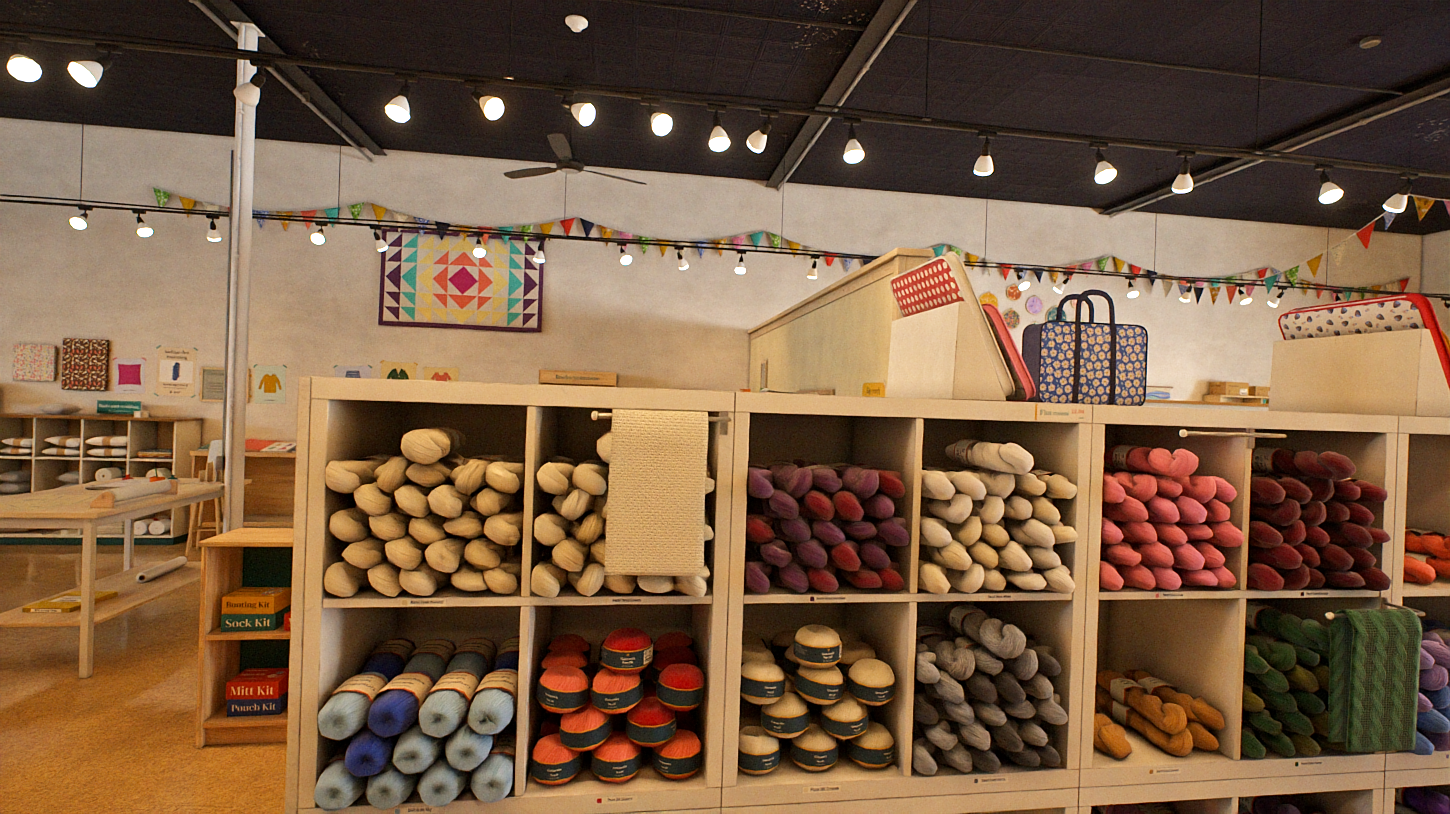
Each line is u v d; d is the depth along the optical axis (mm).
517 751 1200
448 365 7421
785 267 7964
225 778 2778
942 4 4331
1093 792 1362
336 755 1184
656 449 1126
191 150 7028
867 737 1325
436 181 7385
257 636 3034
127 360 6958
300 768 1145
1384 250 9178
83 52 5361
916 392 1548
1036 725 1348
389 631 1485
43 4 4689
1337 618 1370
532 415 1198
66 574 5574
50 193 6844
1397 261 9210
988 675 1356
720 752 1250
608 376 7374
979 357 1382
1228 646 1433
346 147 7248
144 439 6798
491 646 1418
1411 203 7936
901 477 1335
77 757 2894
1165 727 1416
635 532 1122
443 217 7399
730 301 7872
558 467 1205
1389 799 1466
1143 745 1463
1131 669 1659
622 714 1355
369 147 7066
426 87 5774
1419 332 1543
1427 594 1478
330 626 1184
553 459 1353
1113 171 3494
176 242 7016
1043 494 1391
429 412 1537
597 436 1592
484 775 1159
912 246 8192
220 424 7093
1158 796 1384
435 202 7385
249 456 7107
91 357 6881
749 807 1259
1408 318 1577
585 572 1197
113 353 6940
